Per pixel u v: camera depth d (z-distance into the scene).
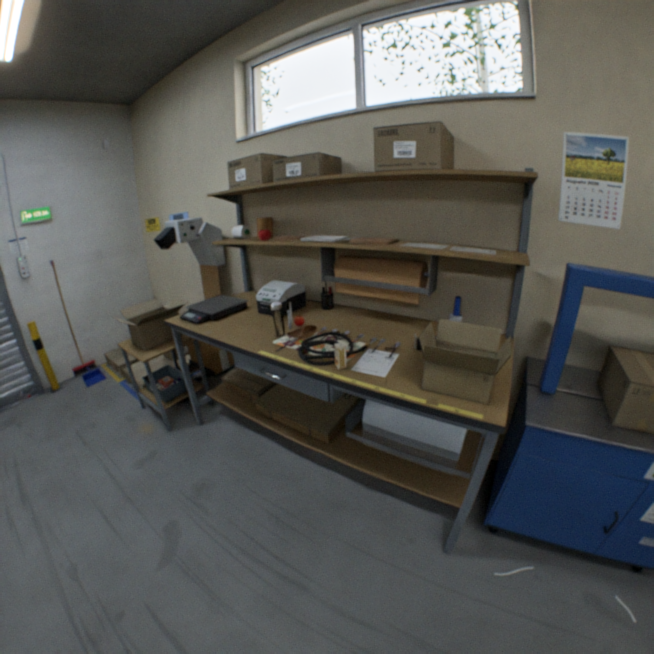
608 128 0.903
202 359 2.560
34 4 0.865
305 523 1.438
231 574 1.144
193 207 2.574
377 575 1.147
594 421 0.921
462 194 1.388
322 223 1.898
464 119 1.241
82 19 1.140
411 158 1.170
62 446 1.822
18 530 1.109
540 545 1.147
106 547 1.167
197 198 2.503
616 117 0.865
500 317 1.485
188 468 1.780
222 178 2.251
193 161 2.383
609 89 0.835
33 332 2.289
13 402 2.208
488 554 1.168
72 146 2.339
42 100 1.928
